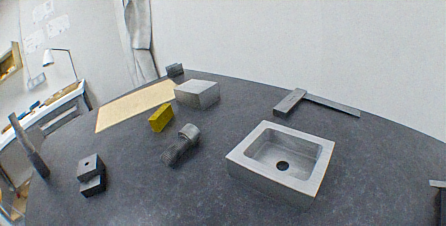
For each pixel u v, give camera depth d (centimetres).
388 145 16.4
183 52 78.0
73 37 120.3
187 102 35.5
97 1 125.2
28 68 85.7
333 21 28.9
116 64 169.1
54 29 98.8
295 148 19.4
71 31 116.0
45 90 109.4
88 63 143.3
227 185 18.1
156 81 57.5
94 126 34.9
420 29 12.7
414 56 16.5
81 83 114.8
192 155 23.2
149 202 16.6
